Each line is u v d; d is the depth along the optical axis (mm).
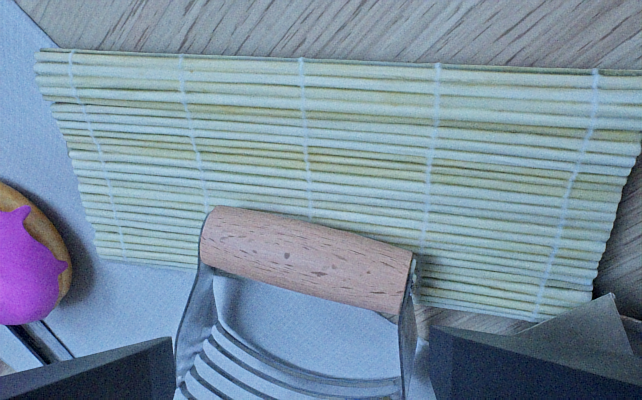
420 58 207
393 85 205
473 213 227
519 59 197
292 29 215
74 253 335
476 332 88
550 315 243
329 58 217
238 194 259
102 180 277
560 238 220
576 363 59
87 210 289
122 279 335
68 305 369
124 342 375
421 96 204
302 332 314
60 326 387
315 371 332
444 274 250
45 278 305
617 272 234
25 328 381
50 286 310
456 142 210
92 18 238
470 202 224
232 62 221
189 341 286
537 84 191
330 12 207
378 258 223
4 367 450
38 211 308
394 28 203
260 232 230
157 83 231
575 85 188
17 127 287
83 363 73
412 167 223
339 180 237
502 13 190
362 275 221
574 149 198
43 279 305
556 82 189
